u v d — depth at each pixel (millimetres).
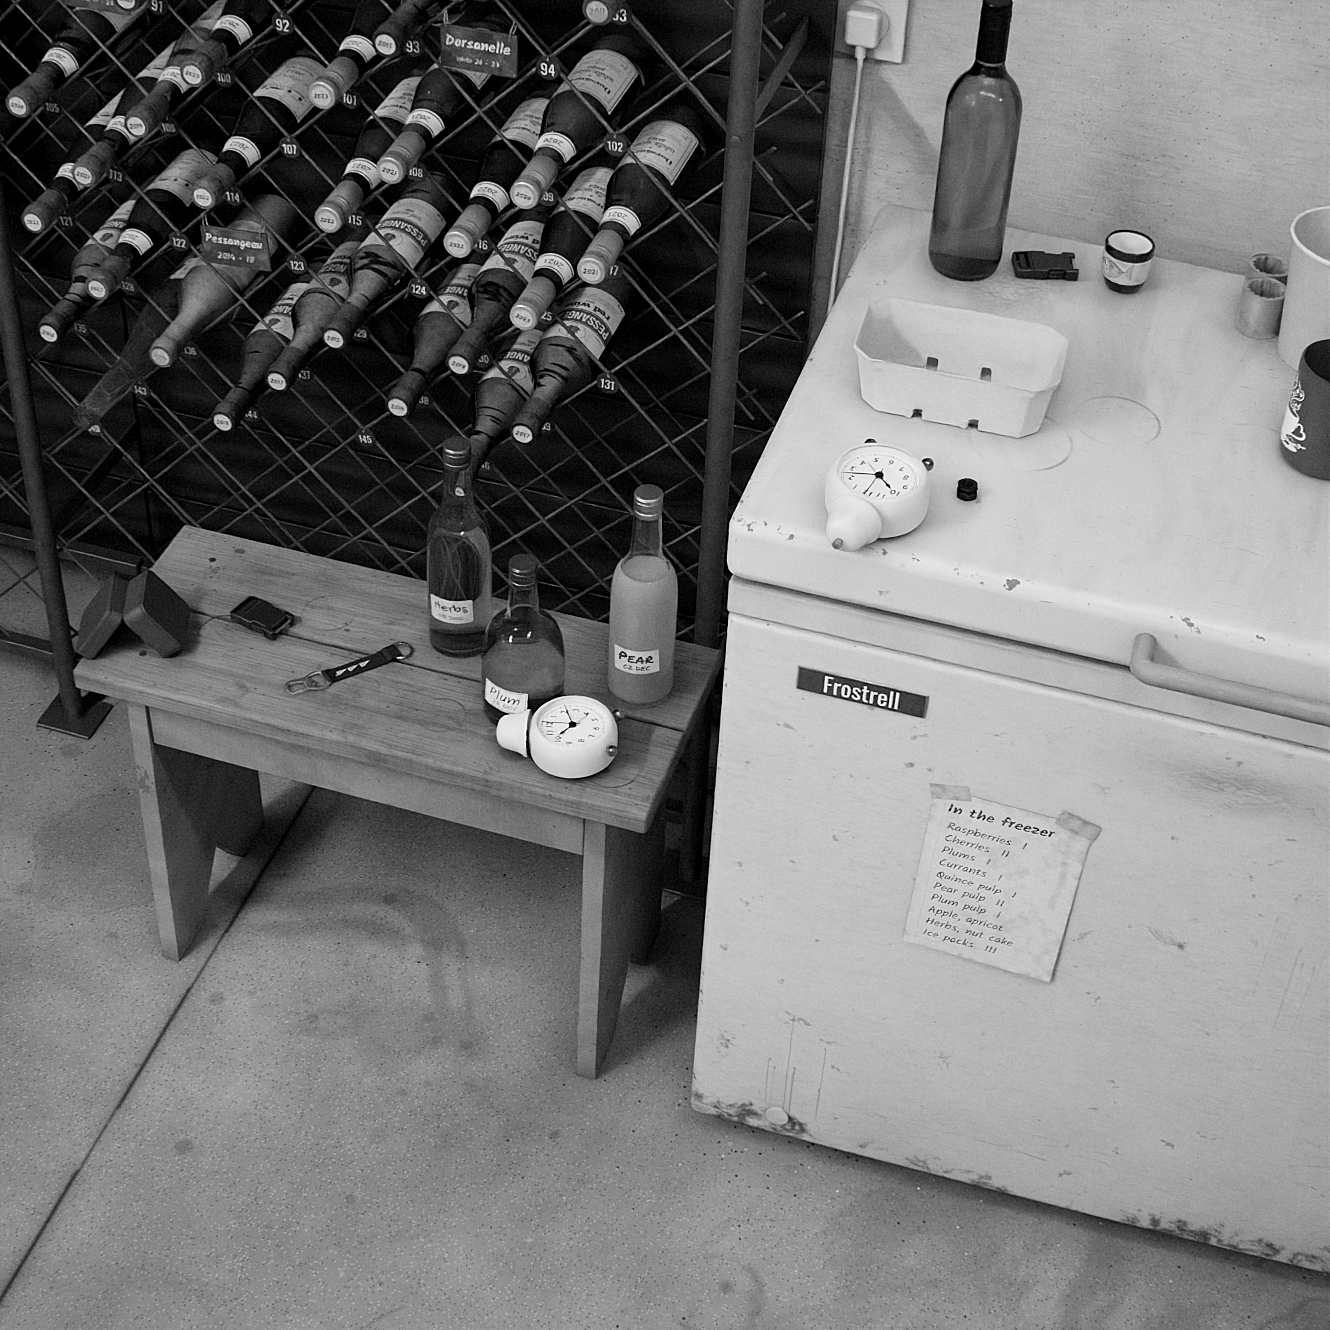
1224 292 2291
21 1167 2463
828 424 2086
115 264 2489
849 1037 2358
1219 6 2260
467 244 2291
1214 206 2399
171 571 2547
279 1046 2612
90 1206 2429
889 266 2299
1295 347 2175
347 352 2819
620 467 2801
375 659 2445
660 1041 2641
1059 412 2116
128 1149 2490
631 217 2317
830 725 2098
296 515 3016
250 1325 2327
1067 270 2284
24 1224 2406
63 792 2909
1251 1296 2393
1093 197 2439
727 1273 2401
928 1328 2356
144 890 2787
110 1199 2438
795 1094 2442
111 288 2476
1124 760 2017
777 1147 2531
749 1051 2420
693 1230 2442
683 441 2747
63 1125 2510
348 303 2444
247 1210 2437
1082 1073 2286
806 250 2531
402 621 2496
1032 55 2359
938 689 2033
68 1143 2492
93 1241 2395
